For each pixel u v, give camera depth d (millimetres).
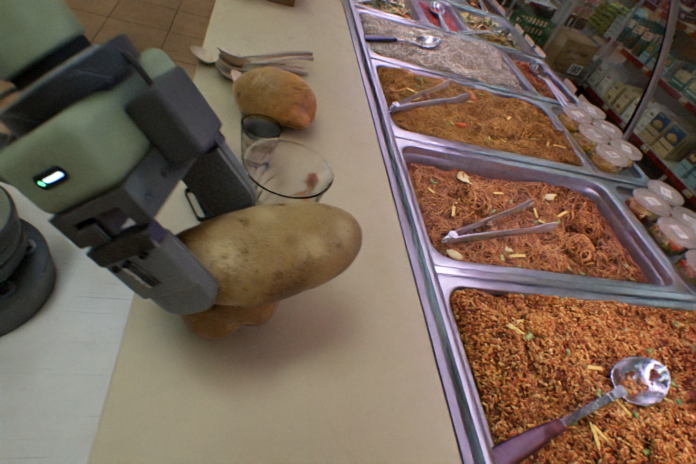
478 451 371
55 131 165
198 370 345
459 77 1139
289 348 381
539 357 546
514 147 980
